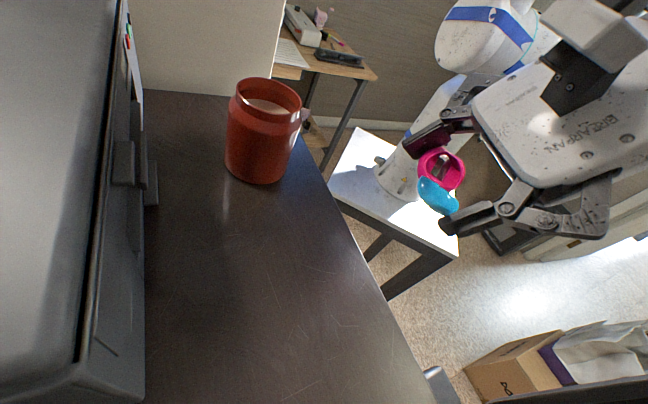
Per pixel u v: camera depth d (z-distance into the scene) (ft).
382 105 7.867
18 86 0.457
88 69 0.543
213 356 0.759
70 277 0.316
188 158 1.207
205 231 1.001
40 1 0.647
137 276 0.706
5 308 0.269
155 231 0.940
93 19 0.671
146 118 1.286
